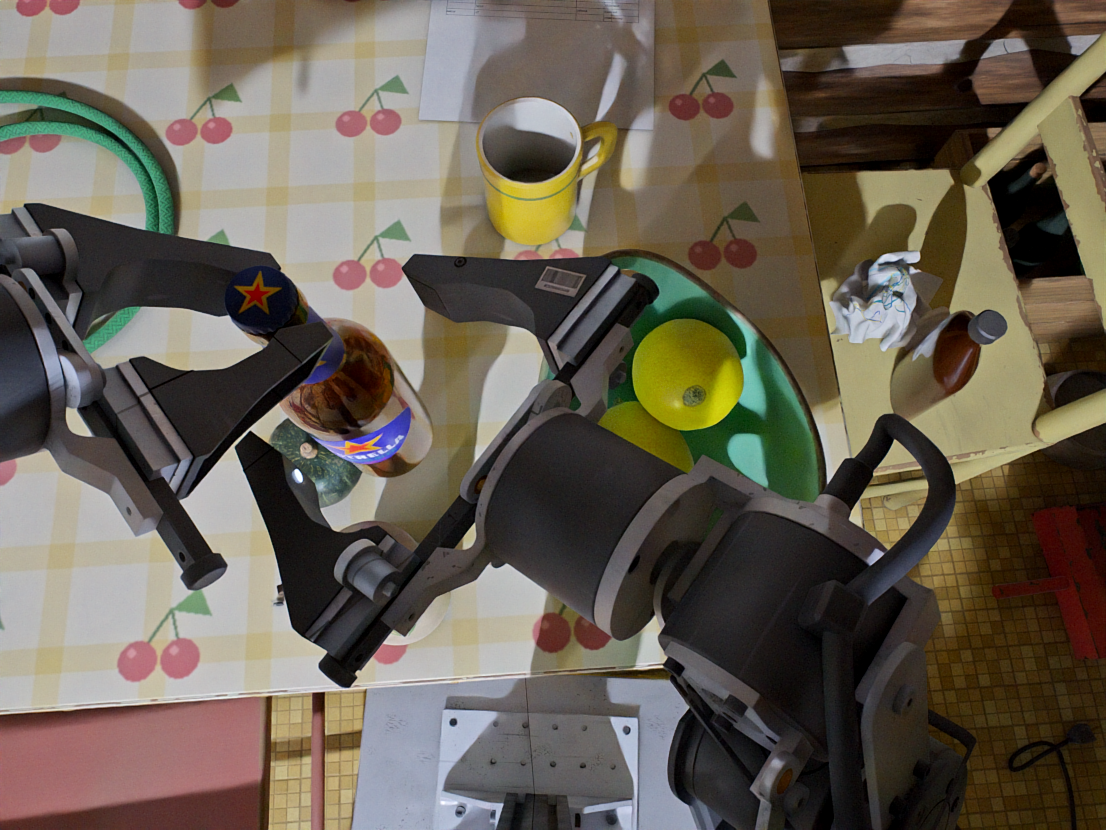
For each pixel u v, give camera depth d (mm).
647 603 257
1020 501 1388
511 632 592
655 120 726
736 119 727
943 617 1328
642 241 690
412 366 653
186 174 705
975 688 1295
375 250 684
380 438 425
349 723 1270
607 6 761
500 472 253
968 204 1047
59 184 700
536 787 805
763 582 215
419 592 262
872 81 1319
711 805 280
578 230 692
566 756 813
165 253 296
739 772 252
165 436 250
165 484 248
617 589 230
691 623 219
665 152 716
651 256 545
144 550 607
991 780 1255
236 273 311
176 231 688
